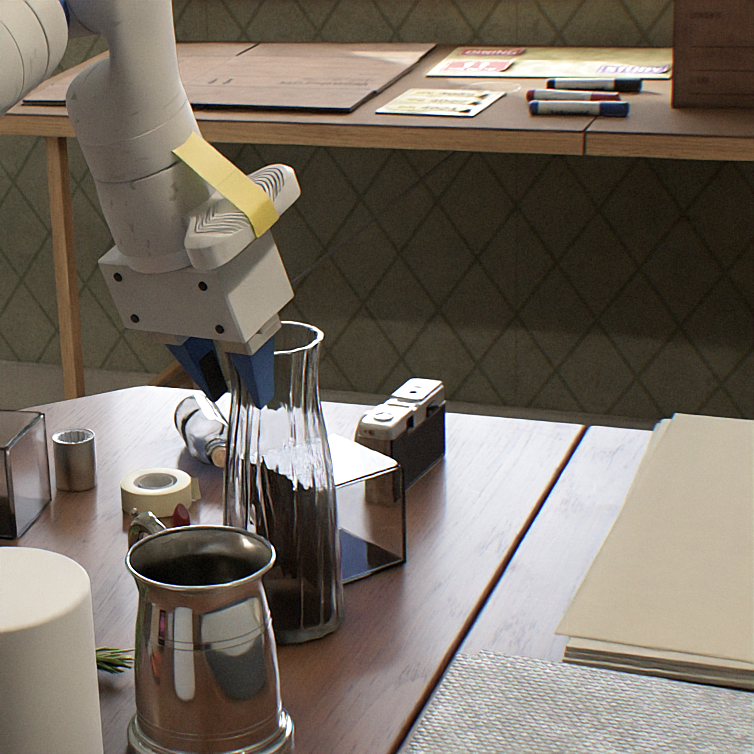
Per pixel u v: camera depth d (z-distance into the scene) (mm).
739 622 1265
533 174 3291
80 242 3708
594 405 3374
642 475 1491
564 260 3316
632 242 3256
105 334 3748
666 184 3202
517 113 2752
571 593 1381
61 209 3051
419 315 3460
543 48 3134
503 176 3315
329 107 2831
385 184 3410
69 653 999
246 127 2841
